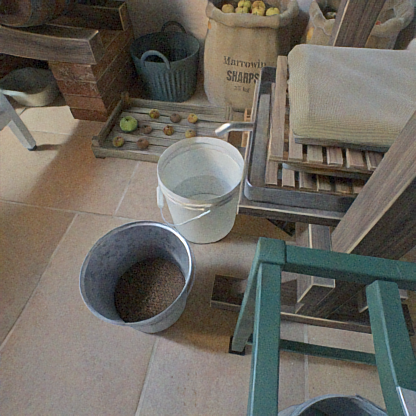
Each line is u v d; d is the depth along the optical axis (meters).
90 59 1.168
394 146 0.373
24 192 1.153
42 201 1.126
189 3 1.422
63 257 0.981
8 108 1.130
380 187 0.398
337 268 0.303
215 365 0.788
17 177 1.202
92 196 1.144
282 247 0.315
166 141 1.325
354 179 0.596
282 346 0.692
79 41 1.113
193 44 1.501
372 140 0.500
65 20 1.385
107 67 1.326
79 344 0.815
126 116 1.346
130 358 0.796
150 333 0.836
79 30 1.156
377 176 0.412
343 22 0.728
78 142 1.338
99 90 1.284
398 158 0.359
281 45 1.222
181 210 0.846
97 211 1.099
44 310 0.872
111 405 0.729
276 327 0.266
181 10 1.453
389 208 0.373
